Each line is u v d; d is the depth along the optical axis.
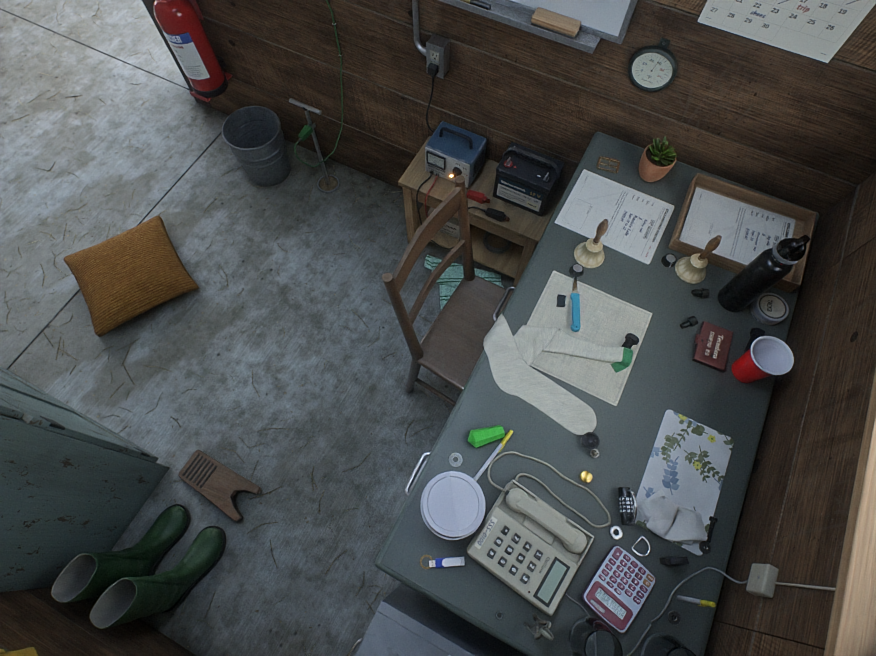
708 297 1.348
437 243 2.173
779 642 0.883
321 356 2.072
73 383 2.019
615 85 1.452
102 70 2.695
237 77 2.270
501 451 1.185
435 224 1.317
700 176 1.460
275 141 2.196
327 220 2.334
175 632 1.686
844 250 1.283
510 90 1.635
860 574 0.739
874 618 0.717
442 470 1.167
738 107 1.342
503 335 1.298
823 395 1.086
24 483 1.308
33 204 2.355
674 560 1.045
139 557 1.653
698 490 1.153
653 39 1.299
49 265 2.229
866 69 1.146
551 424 1.211
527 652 1.031
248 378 2.032
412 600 1.375
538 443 1.193
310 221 2.331
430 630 1.067
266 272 2.224
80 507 1.540
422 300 1.453
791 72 1.216
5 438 1.200
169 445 1.926
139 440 1.933
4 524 1.307
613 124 1.563
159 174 2.430
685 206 1.410
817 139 1.318
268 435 1.943
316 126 2.299
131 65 2.712
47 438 1.312
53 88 2.641
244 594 1.731
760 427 1.215
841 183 1.387
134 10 2.881
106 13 2.869
